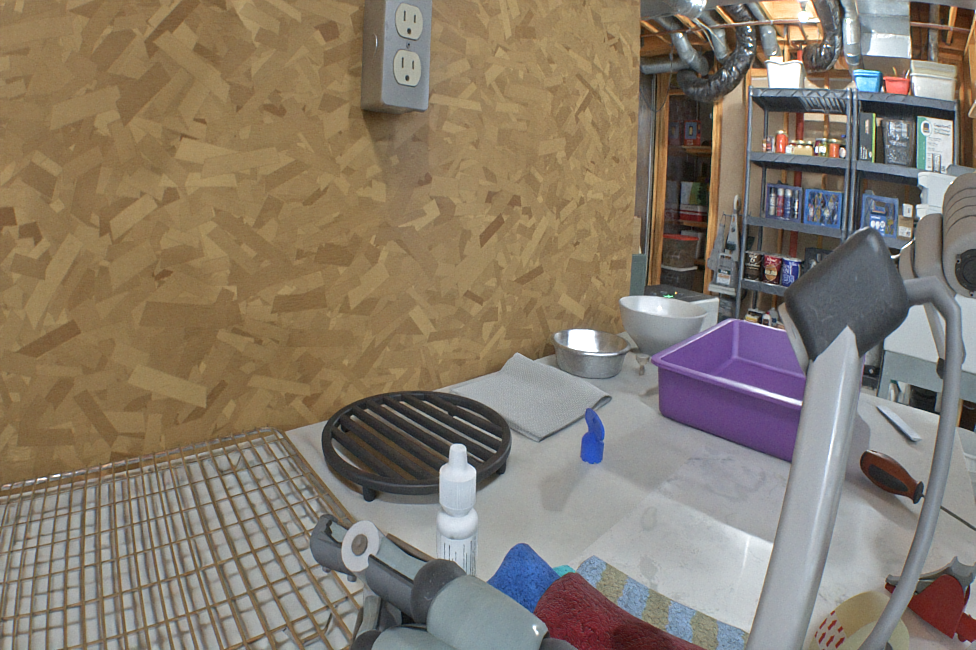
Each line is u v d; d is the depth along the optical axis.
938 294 0.052
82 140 0.296
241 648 0.213
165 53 0.334
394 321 0.546
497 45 0.596
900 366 1.622
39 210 0.276
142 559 0.253
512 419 0.502
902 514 0.315
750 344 0.709
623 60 0.802
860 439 0.456
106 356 0.333
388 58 0.436
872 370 2.977
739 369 0.683
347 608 0.254
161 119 0.342
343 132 0.469
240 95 0.389
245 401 0.432
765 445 0.434
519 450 0.451
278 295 0.445
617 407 0.553
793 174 3.956
